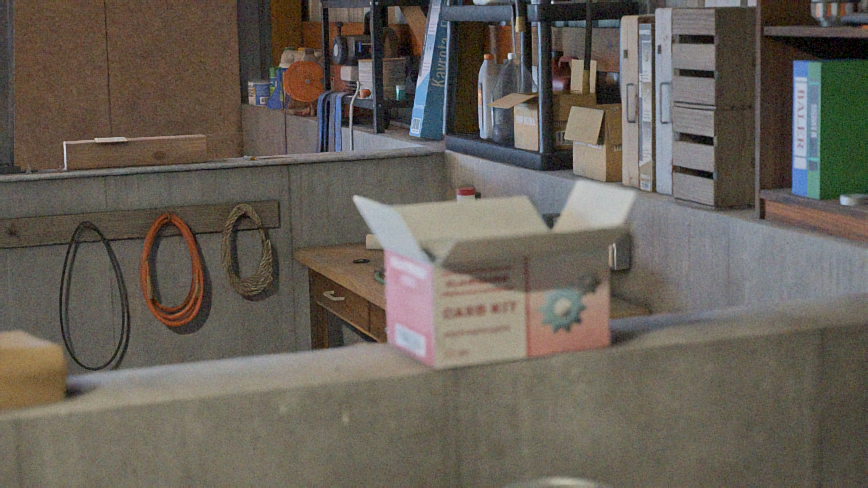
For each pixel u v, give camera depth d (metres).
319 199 5.211
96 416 2.025
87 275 4.977
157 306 5.022
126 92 7.973
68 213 4.929
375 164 5.262
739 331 2.372
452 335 2.185
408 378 2.171
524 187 4.706
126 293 5.029
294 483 2.132
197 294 5.008
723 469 2.371
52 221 4.895
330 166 5.208
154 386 2.124
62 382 2.051
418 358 2.239
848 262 3.157
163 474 2.066
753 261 3.503
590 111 4.354
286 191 5.167
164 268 5.061
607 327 2.278
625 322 2.460
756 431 2.382
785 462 2.409
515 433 2.239
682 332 2.376
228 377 2.165
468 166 5.134
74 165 5.014
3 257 4.877
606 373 2.277
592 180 4.356
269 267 5.098
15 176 4.830
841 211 3.219
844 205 3.228
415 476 2.194
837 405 2.428
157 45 7.995
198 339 5.133
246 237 5.142
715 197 3.680
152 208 5.013
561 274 2.237
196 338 5.130
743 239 3.536
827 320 2.433
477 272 2.186
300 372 2.183
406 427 2.179
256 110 7.871
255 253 5.160
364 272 4.648
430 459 2.198
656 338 2.339
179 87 8.064
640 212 4.004
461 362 2.196
